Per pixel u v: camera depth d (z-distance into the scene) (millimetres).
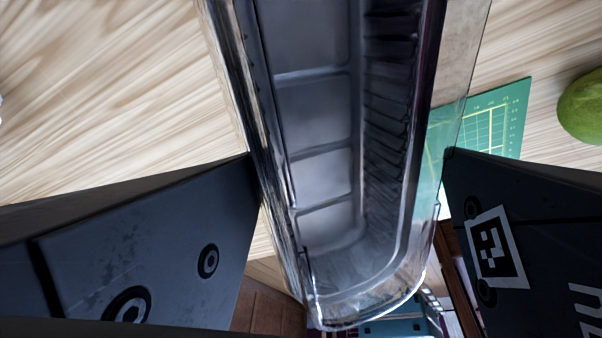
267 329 2605
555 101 204
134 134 240
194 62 186
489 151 242
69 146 255
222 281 65
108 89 205
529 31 166
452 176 78
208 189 59
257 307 2575
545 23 162
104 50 181
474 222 66
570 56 177
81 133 241
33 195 322
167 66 188
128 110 219
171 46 177
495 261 57
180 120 226
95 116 225
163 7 160
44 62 190
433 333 1329
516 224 51
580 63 181
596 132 169
